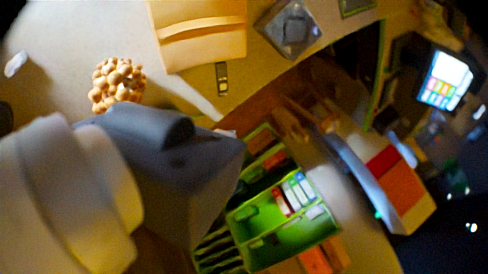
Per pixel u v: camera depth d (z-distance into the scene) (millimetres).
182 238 61
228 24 198
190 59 231
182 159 59
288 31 246
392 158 1373
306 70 1259
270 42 282
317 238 1543
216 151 76
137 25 166
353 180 7136
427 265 2068
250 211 1722
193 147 74
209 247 1771
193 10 159
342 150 2009
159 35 171
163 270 1974
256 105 1675
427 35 228
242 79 363
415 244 3571
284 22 227
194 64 242
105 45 161
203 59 241
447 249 1688
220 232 1788
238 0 165
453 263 1120
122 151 56
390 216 1423
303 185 1462
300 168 1485
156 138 63
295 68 1423
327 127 1362
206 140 84
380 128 869
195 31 190
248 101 1588
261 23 232
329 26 285
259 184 2064
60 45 95
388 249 1376
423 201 1054
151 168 52
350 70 798
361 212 1649
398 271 1191
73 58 135
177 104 347
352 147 1659
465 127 2498
